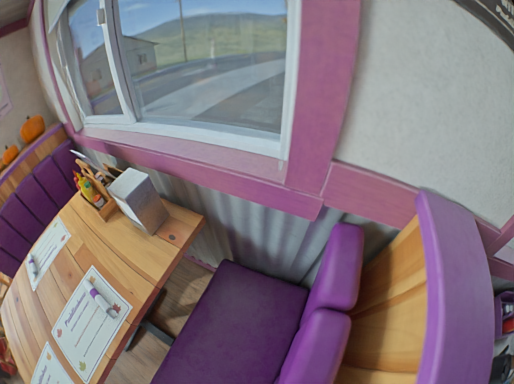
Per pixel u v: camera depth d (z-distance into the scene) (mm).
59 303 326
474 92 96
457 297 105
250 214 535
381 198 294
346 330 204
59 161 760
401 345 155
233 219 595
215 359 501
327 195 349
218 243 773
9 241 413
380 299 291
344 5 120
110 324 335
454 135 160
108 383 516
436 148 193
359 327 314
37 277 357
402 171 255
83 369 204
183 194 623
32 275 353
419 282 193
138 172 487
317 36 167
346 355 291
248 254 737
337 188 327
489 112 91
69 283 388
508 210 122
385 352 180
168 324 924
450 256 145
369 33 142
